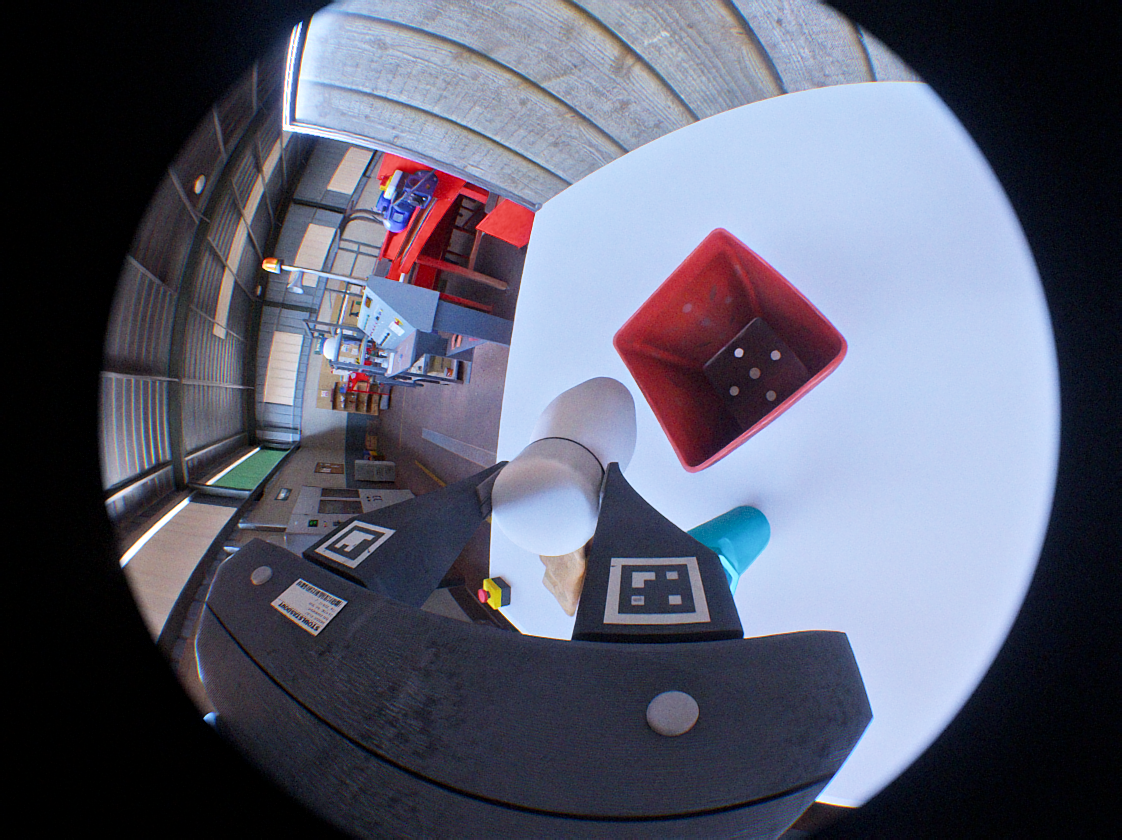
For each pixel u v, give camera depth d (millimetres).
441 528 84
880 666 172
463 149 600
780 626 302
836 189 271
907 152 153
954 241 142
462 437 3266
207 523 1896
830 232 293
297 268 1228
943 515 170
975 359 146
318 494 3332
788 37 146
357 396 9090
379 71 271
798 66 202
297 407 7647
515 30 246
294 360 7450
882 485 243
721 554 207
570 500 106
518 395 829
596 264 651
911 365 222
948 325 175
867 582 231
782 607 308
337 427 8636
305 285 7353
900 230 208
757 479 372
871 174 219
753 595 344
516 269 2777
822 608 267
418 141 540
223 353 4285
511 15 206
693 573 53
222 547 1726
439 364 3382
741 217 400
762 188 366
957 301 159
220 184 1729
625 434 180
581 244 699
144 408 1228
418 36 212
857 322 277
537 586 696
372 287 1571
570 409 170
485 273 3367
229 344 4614
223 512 2367
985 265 107
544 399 739
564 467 106
